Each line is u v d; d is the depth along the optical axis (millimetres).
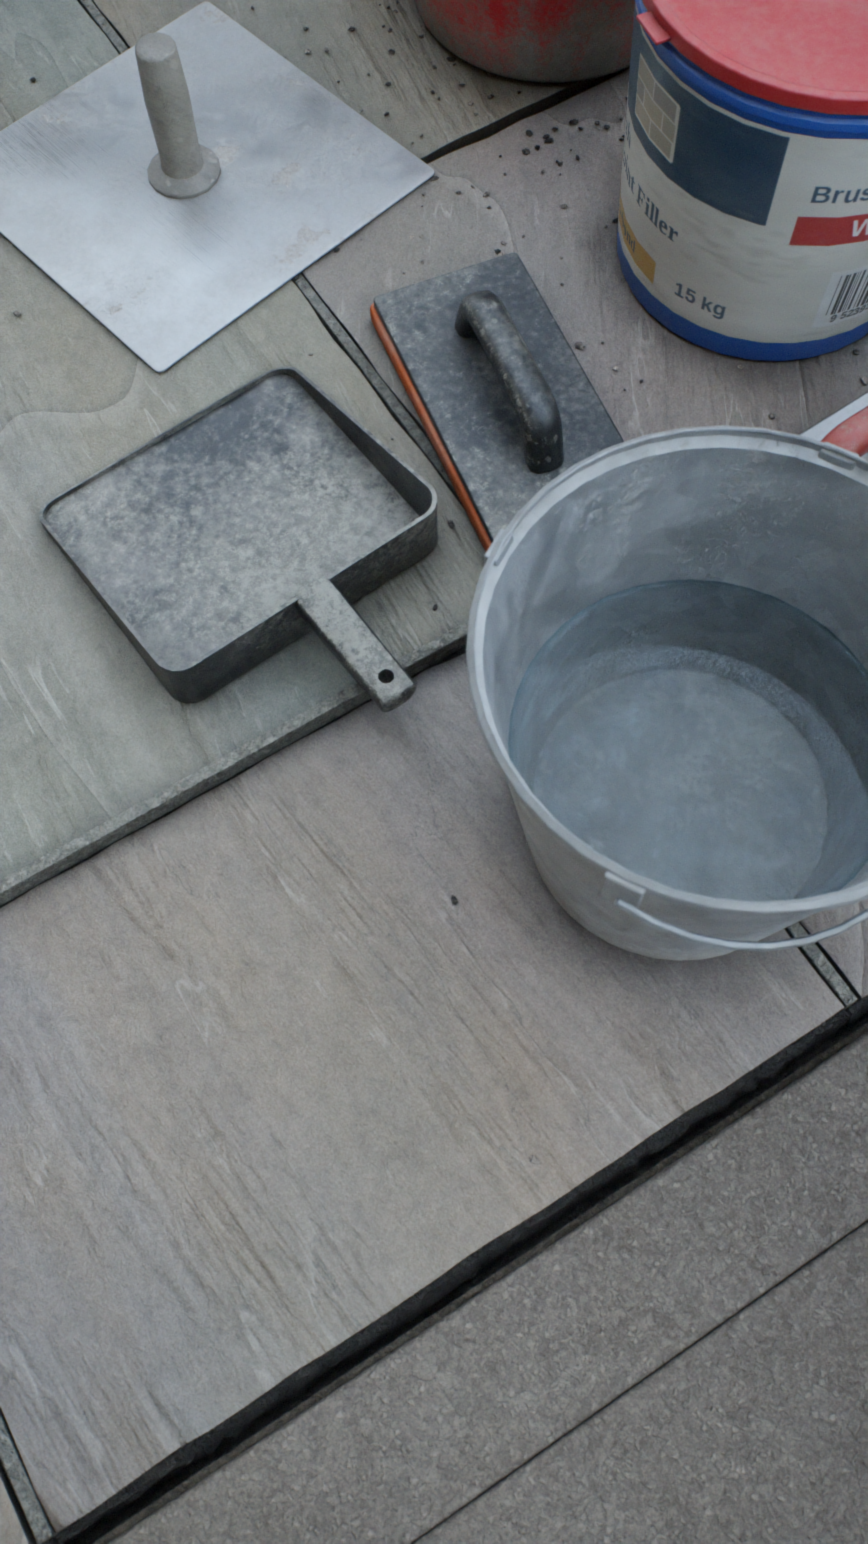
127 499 1070
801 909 655
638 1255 835
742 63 878
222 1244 844
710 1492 782
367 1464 791
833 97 862
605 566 847
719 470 794
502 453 1048
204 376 1122
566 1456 791
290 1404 861
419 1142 867
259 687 1002
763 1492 781
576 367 1081
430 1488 785
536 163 1213
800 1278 828
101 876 944
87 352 1136
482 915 928
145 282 1159
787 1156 857
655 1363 810
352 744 982
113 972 916
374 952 918
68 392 1119
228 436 1093
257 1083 884
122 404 1112
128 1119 876
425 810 960
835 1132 862
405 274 1162
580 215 1187
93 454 1092
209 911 932
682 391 1108
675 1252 835
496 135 1227
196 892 938
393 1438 796
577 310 1143
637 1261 833
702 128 932
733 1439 793
